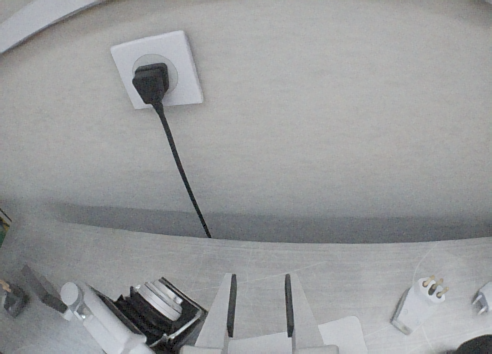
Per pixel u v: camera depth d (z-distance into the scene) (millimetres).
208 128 329
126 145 369
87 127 349
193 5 213
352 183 370
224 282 136
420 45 204
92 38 241
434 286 237
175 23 228
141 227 559
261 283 317
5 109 330
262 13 214
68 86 293
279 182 389
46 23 201
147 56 249
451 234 440
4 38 207
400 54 217
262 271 326
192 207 468
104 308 208
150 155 380
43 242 392
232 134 332
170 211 489
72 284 228
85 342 284
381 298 281
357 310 278
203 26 230
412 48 209
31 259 372
